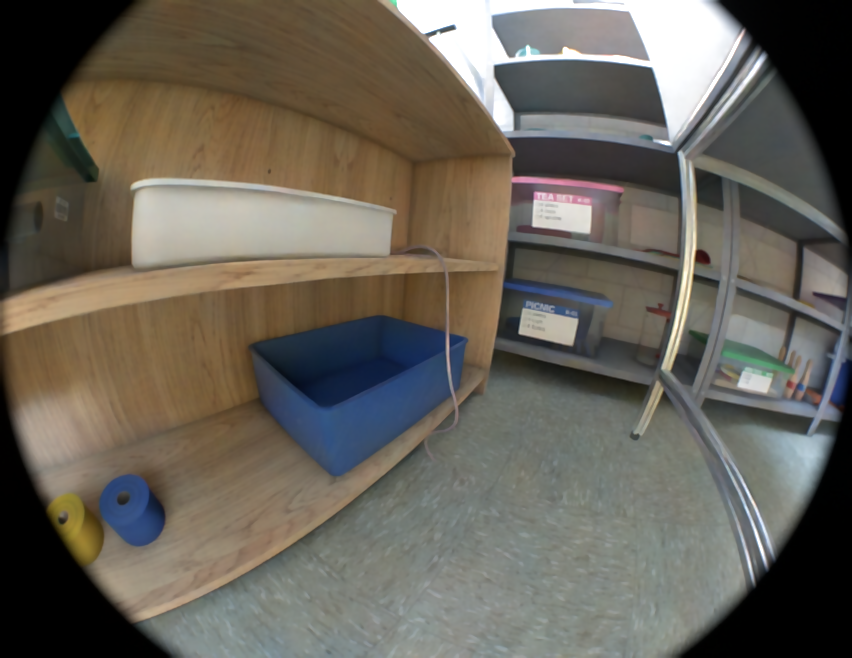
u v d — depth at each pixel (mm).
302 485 272
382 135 528
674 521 202
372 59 239
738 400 368
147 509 103
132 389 213
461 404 681
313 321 556
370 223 264
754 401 317
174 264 112
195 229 119
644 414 453
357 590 183
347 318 648
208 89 205
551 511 320
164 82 129
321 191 493
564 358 747
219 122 255
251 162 339
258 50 165
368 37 189
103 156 102
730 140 162
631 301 938
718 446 151
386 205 679
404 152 645
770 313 433
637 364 687
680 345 804
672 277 798
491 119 415
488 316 691
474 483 403
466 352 745
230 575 110
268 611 113
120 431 179
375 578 206
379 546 261
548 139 694
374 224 269
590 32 487
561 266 1108
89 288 53
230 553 135
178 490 176
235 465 266
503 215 619
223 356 376
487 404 685
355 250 255
